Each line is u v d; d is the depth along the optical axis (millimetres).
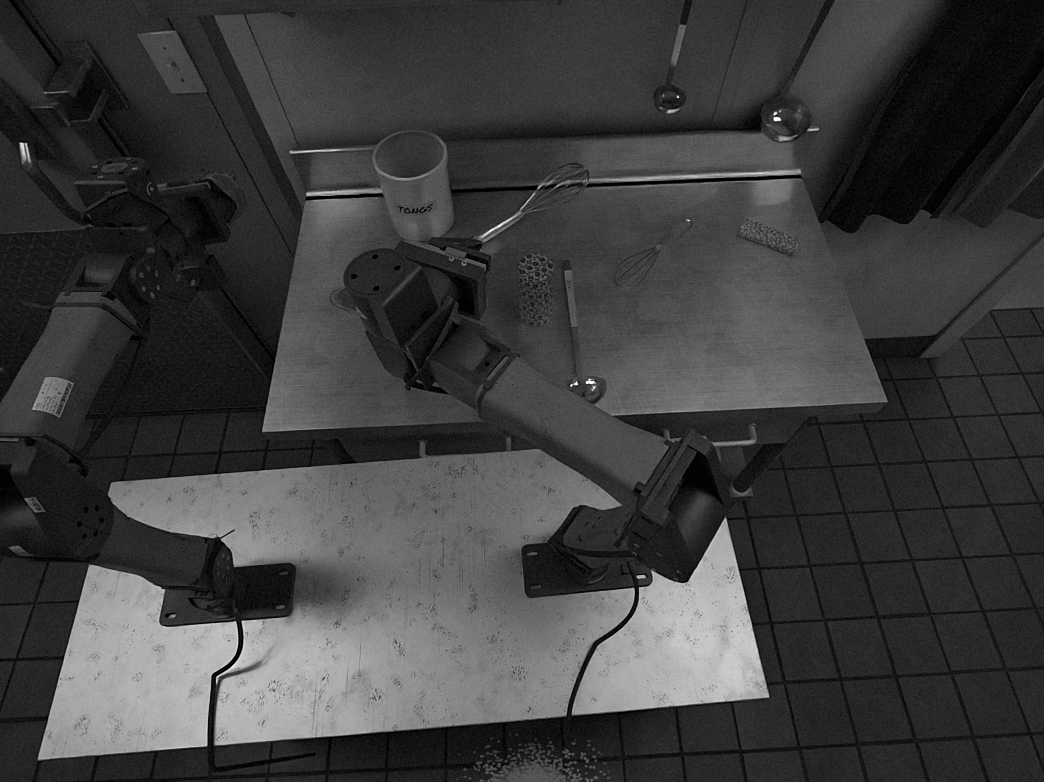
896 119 1169
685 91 1160
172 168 1263
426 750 1540
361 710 797
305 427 1018
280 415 1030
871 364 1060
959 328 1927
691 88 1155
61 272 1392
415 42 1053
